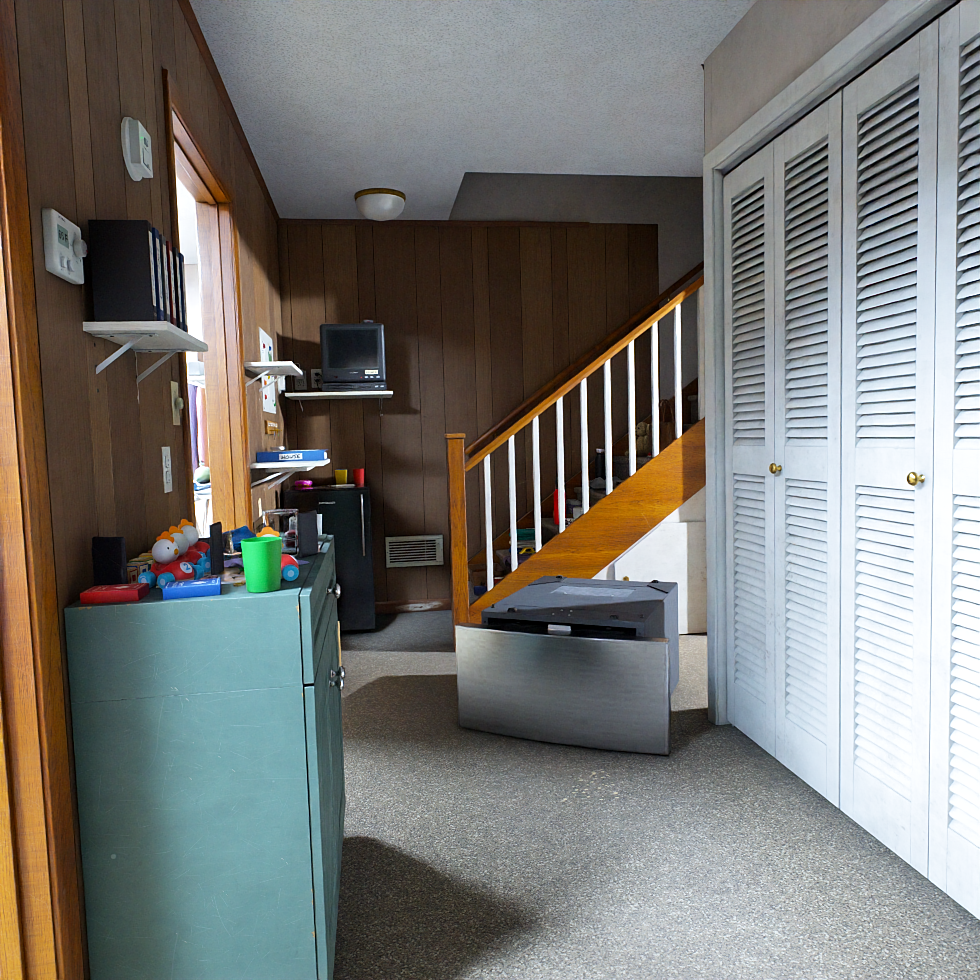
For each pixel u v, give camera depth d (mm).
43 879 1166
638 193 4893
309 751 1326
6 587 1130
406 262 4702
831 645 2176
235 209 3036
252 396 3361
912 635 1868
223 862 1315
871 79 1910
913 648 1842
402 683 3452
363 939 1695
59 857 1181
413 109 3096
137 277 1416
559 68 2785
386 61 2695
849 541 2074
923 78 1734
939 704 1763
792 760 2410
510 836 2111
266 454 3389
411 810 2275
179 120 2217
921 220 1758
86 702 1263
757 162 2475
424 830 2157
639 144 3548
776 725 2499
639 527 4049
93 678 1262
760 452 2531
